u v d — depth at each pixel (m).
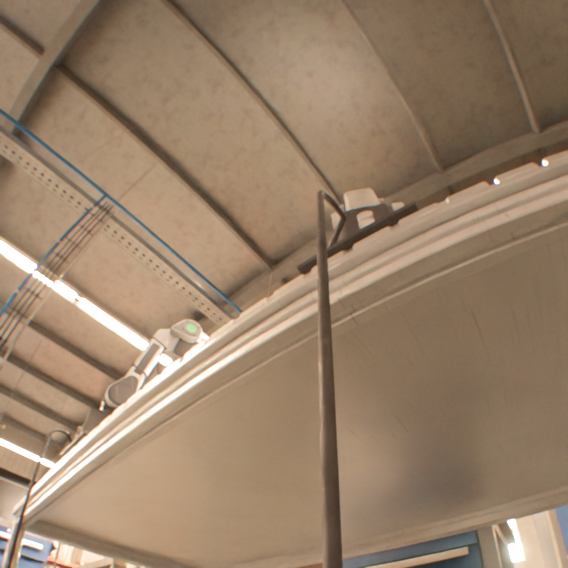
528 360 0.380
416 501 0.735
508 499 0.751
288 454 0.555
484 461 0.593
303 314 0.294
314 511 0.763
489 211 0.222
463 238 0.225
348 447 0.543
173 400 0.378
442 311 0.325
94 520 0.803
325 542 0.112
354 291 0.269
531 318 0.326
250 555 1.069
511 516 0.750
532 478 0.661
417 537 0.859
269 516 0.783
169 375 0.390
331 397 0.139
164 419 0.419
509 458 0.587
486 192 0.218
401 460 0.582
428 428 0.503
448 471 0.622
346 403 0.450
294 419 0.477
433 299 0.313
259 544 0.968
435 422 0.490
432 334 0.351
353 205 0.451
